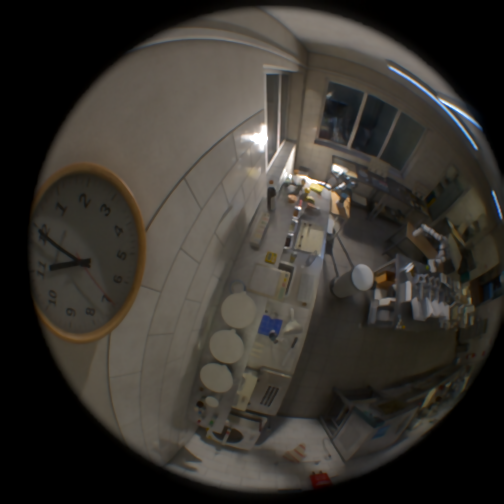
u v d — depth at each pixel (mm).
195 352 629
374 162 2069
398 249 2547
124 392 130
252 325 814
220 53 144
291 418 1305
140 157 185
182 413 434
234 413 835
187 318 525
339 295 2102
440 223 2164
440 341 1474
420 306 1113
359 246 2574
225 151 476
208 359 712
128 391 148
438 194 2782
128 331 223
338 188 1812
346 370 1676
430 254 1642
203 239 538
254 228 1002
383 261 2440
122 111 81
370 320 1797
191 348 582
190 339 566
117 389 110
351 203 3019
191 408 521
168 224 338
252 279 888
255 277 894
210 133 358
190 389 573
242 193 776
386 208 2814
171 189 312
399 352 1659
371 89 932
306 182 1994
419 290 1248
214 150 413
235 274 944
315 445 603
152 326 320
